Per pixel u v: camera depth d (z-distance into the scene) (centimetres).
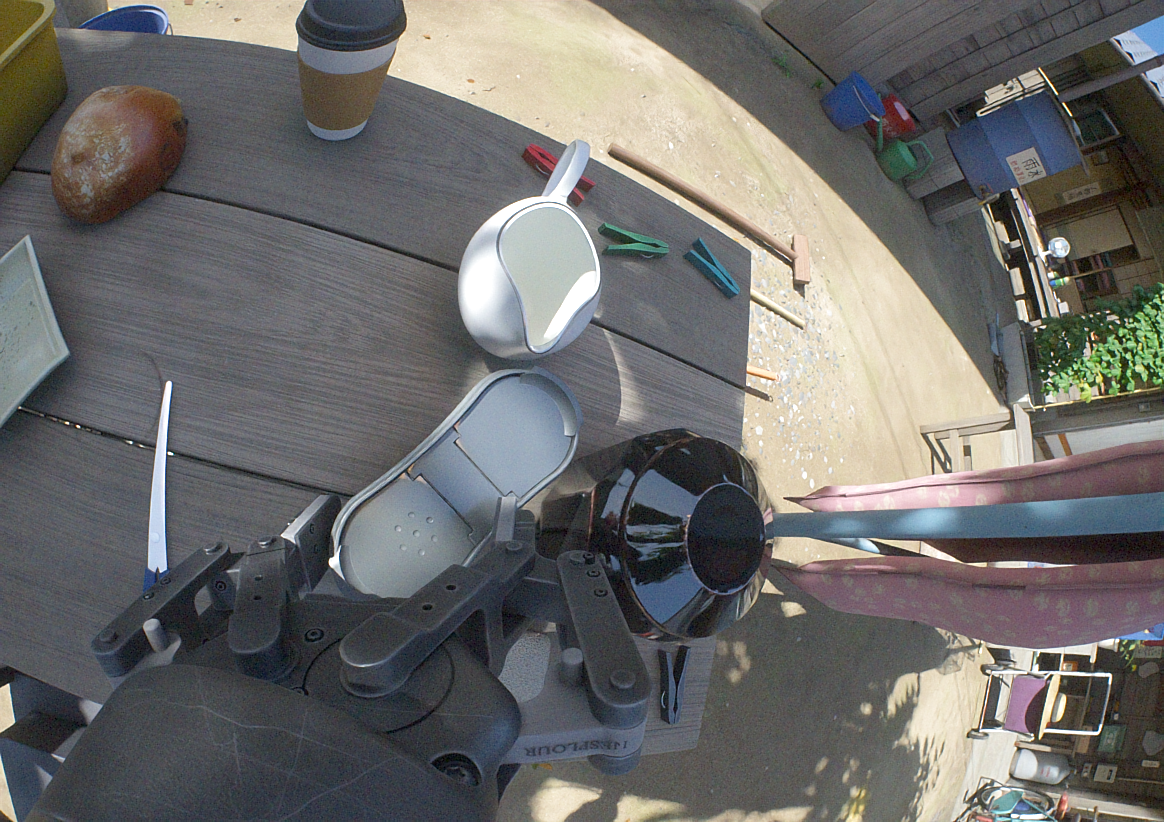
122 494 18.0
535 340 29.2
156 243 19.0
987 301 284.5
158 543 18.7
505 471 18.4
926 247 216.5
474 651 11.8
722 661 108.7
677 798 99.2
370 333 25.9
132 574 17.9
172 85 17.9
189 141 19.5
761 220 133.3
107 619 16.6
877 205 186.5
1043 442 338.0
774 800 116.3
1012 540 73.7
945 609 49.2
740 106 139.3
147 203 18.4
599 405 33.3
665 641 22.8
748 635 113.6
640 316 35.8
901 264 189.4
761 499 23.4
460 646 9.6
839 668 133.8
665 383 36.4
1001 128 152.1
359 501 15.4
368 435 25.5
